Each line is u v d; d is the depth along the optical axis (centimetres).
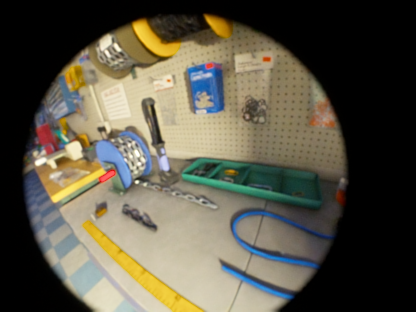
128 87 80.2
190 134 72.9
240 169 62.6
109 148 53.4
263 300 22.2
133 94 80.9
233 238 35.2
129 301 26.5
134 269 31.7
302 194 42.1
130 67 63.8
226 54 46.1
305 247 28.8
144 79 71.1
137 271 31.2
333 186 42.9
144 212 49.0
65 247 140.5
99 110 108.0
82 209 55.9
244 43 41.0
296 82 38.9
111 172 52.2
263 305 21.4
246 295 23.8
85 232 44.3
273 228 35.3
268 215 38.8
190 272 29.6
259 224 37.3
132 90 79.7
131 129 98.6
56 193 61.7
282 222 36.2
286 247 30.1
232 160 66.9
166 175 62.5
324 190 42.5
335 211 34.3
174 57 56.7
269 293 23.0
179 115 70.9
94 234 42.9
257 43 38.8
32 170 468.9
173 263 32.0
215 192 52.3
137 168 62.2
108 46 43.8
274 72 41.1
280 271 26.0
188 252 33.9
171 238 38.2
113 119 105.1
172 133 79.4
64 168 93.7
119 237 40.9
